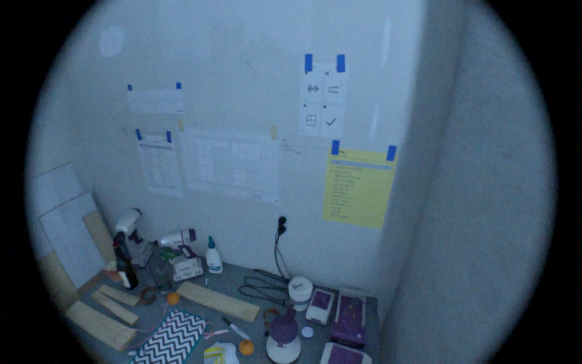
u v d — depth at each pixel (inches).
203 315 32.97
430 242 24.62
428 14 21.14
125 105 36.33
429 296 22.04
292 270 40.07
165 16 28.59
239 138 32.77
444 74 22.95
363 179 30.08
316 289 36.24
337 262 36.65
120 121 38.00
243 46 27.66
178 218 43.09
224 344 28.23
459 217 18.75
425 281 23.96
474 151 17.50
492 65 15.10
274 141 31.46
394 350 29.27
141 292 35.08
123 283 35.79
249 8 25.66
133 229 38.38
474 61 18.17
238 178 35.53
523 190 11.11
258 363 27.45
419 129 25.89
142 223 47.18
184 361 26.76
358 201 31.49
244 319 33.07
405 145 27.03
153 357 26.66
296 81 27.65
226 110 31.68
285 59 26.98
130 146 39.55
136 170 41.44
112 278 36.97
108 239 47.73
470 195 17.37
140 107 35.47
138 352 26.93
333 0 23.11
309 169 31.70
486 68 16.06
